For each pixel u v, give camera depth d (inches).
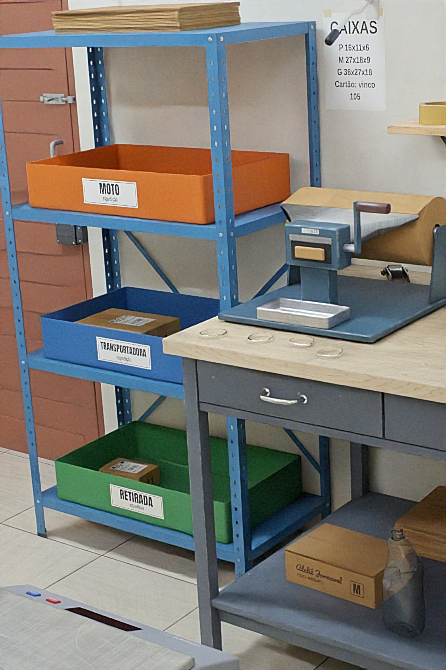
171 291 156.11
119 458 157.69
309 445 149.43
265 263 146.13
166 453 161.46
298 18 134.60
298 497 149.26
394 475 143.11
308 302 116.45
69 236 162.87
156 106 149.66
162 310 155.42
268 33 126.24
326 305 115.31
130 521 145.45
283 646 127.52
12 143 166.10
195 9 127.53
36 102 161.89
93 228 161.30
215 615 122.52
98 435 171.20
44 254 168.89
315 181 136.85
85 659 56.08
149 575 144.05
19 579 144.73
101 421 170.06
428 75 127.20
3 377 180.83
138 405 164.96
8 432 182.61
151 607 136.79
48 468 176.86
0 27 162.52
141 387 137.98
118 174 132.79
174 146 149.64
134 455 164.04
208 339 113.30
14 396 180.12
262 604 120.18
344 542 124.19
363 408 104.39
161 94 148.71
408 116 129.82
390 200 118.11
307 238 114.29
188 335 114.87
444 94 126.70
